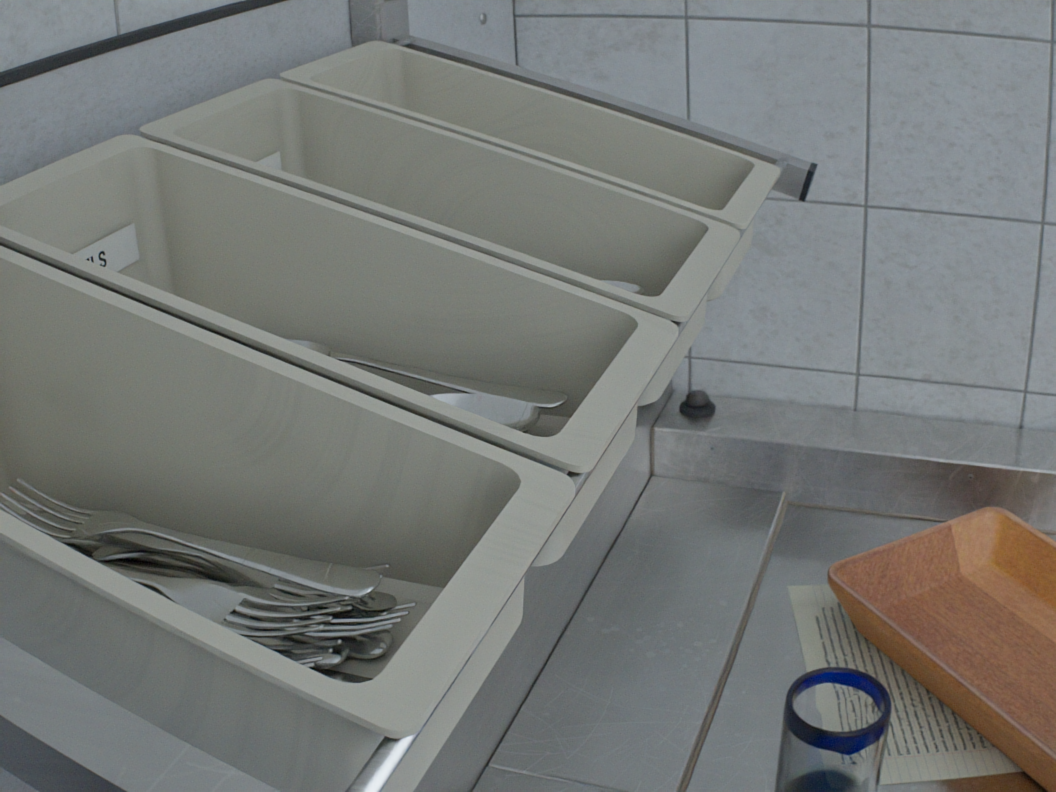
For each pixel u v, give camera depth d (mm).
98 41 695
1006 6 1134
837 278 1324
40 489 559
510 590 397
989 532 1164
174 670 365
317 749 356
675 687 1027
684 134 892
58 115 661
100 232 634
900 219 1271
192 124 704
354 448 480
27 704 310
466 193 783
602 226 759
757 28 1242
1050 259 1224
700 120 1307
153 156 658
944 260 1271
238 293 674
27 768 310
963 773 908
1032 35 1136
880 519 1287
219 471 511
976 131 1201
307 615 433
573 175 756
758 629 1121
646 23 1283
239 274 669
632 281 765
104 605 364
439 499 475
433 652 361
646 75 1308
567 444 480
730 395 1429
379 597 477
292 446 491
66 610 373
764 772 938
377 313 647
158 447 519
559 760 949
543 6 1315
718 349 1411
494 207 780
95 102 691
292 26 894
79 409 528
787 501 1331
